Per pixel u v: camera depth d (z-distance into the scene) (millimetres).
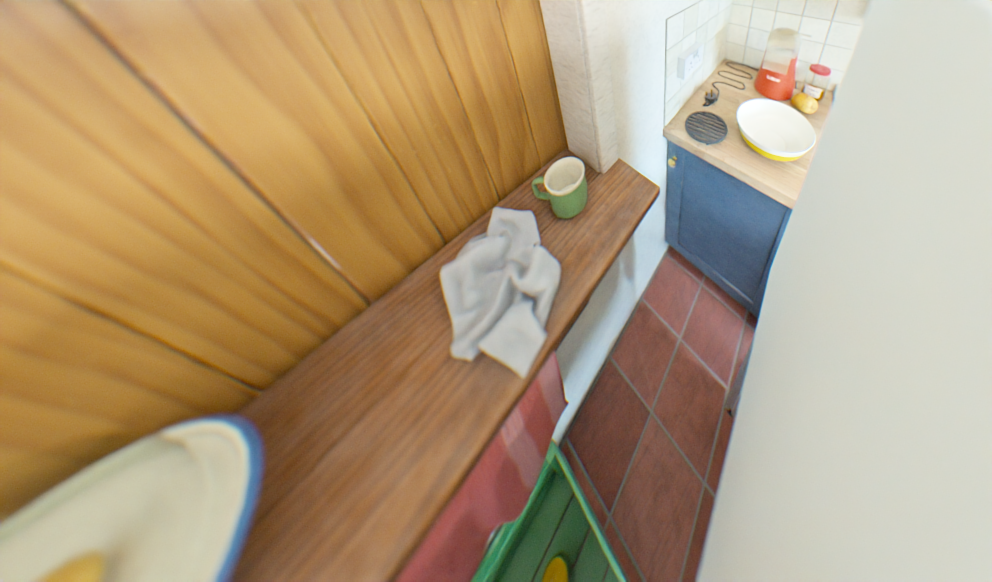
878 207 116
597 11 462
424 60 386
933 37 112
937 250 71
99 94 211
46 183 203
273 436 297
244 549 242
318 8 293
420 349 358
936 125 90
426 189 430
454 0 399
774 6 1082
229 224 277
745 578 140
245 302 299
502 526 583
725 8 1137
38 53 191
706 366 939
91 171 215
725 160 748
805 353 156
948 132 82
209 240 269
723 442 799
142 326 250
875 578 59
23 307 206
